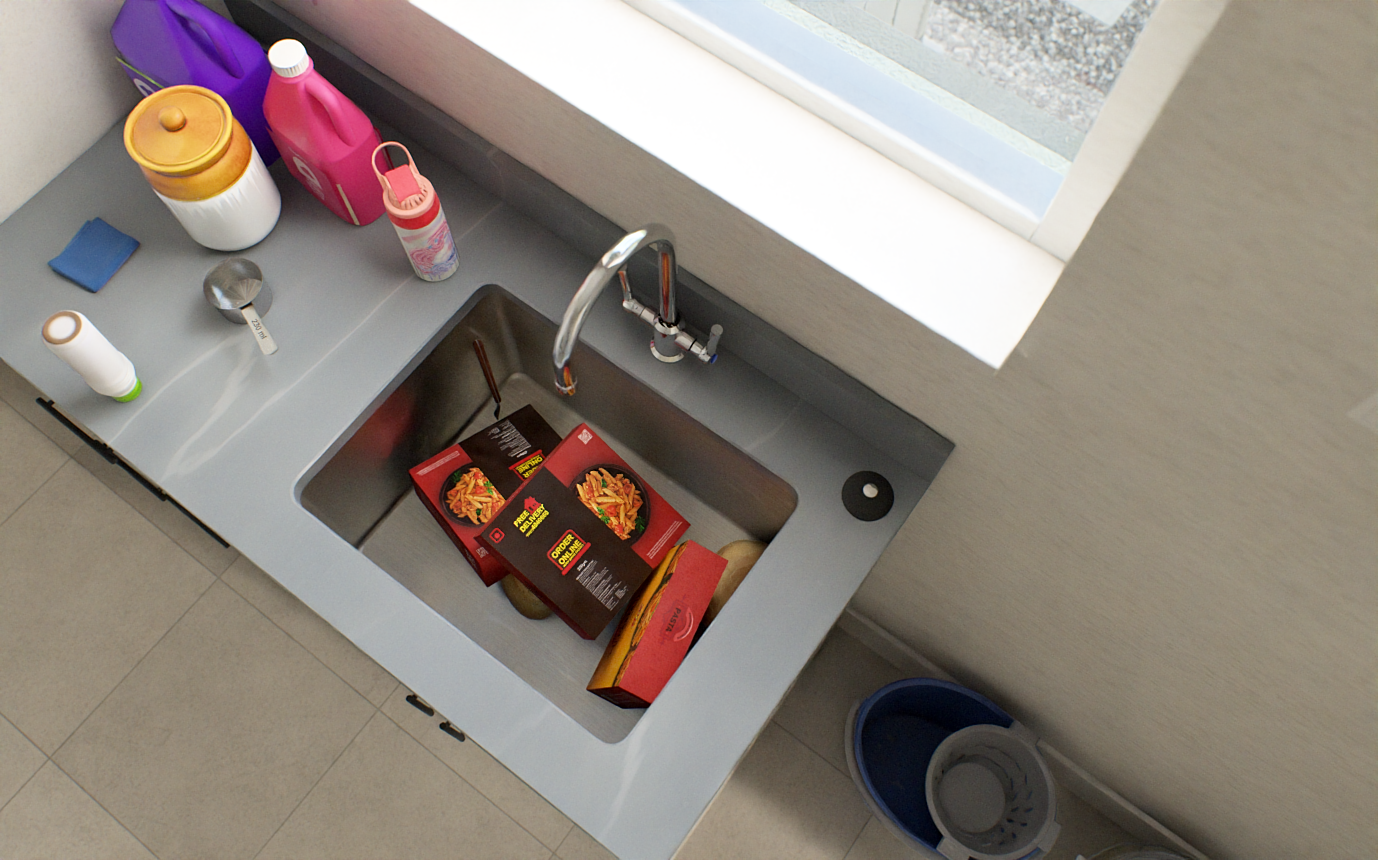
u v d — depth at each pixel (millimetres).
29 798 2124
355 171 1473
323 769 2152
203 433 1449
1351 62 656
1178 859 1870
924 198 1181
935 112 1186
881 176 1191
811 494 1426
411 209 1392
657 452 1690
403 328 1513
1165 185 820
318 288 1536
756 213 1171
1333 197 737
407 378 1529
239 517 1404
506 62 1248
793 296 1318
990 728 1919
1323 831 1570
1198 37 849
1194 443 1046
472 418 1772
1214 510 1113
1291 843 1682
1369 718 1242
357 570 1379
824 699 2216
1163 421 1050
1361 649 1142
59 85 1527
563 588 1496
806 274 1258
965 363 1192
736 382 1487
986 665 1927
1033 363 1111
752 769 2162
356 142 1442
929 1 2576
